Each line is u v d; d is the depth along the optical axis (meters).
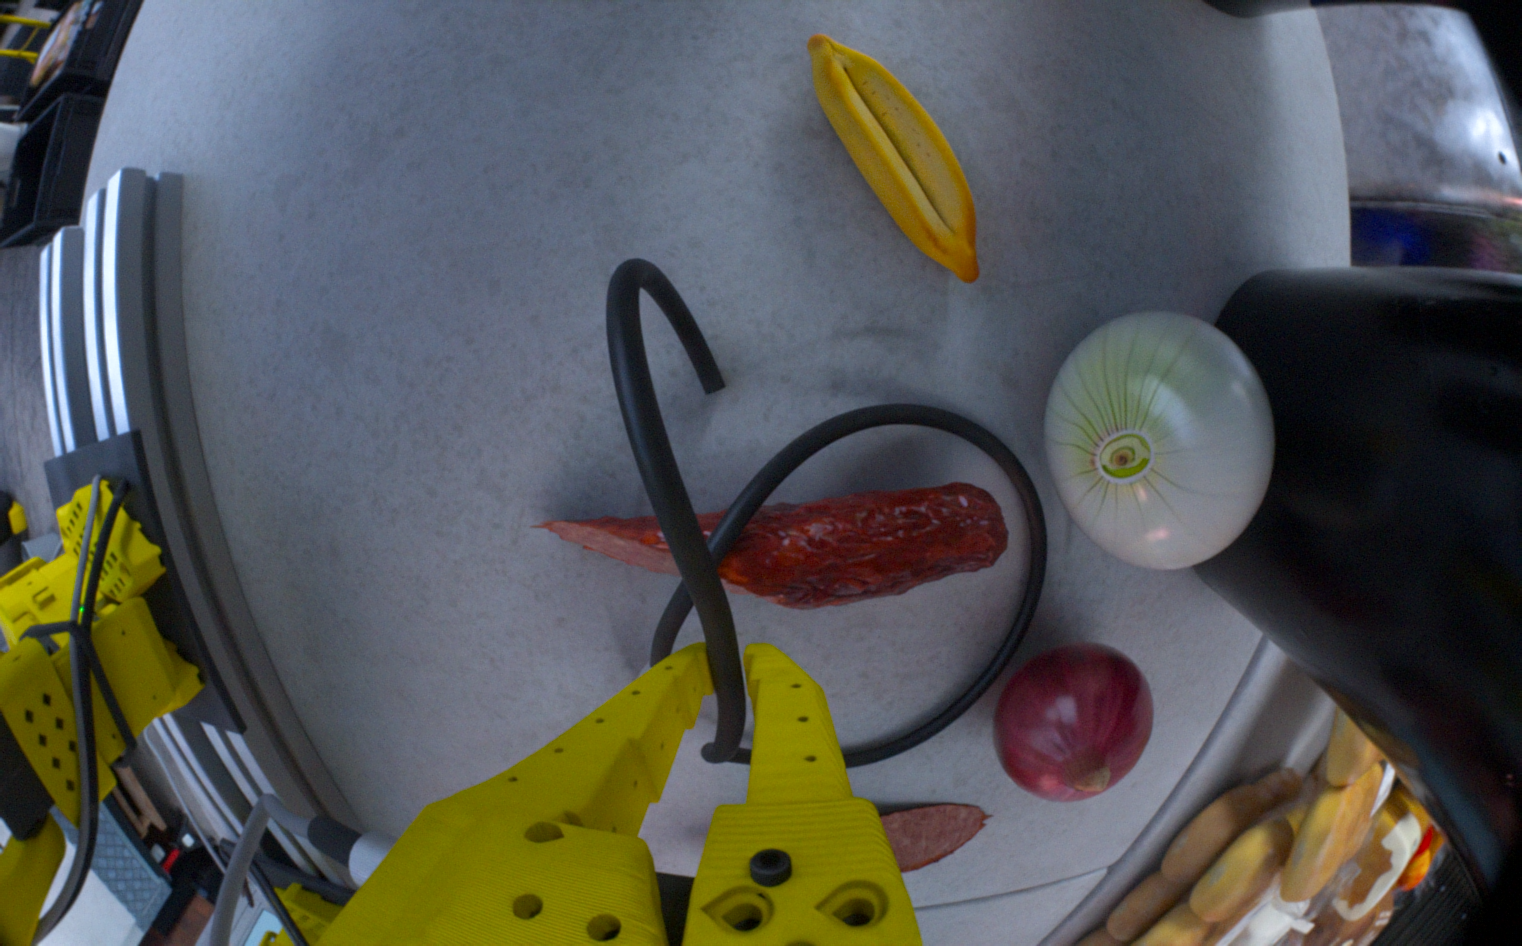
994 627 0.195
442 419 0.165
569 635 0.189
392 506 0.173
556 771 0.074
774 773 0.071
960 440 0.173
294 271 0.146
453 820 0.056
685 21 0.131
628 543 0.158
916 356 0.165
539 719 0.201
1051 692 0.163
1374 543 0.074
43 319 0.096
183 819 1.287
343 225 0.144
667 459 0.090
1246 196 0.144
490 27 0.127
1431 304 0.051
